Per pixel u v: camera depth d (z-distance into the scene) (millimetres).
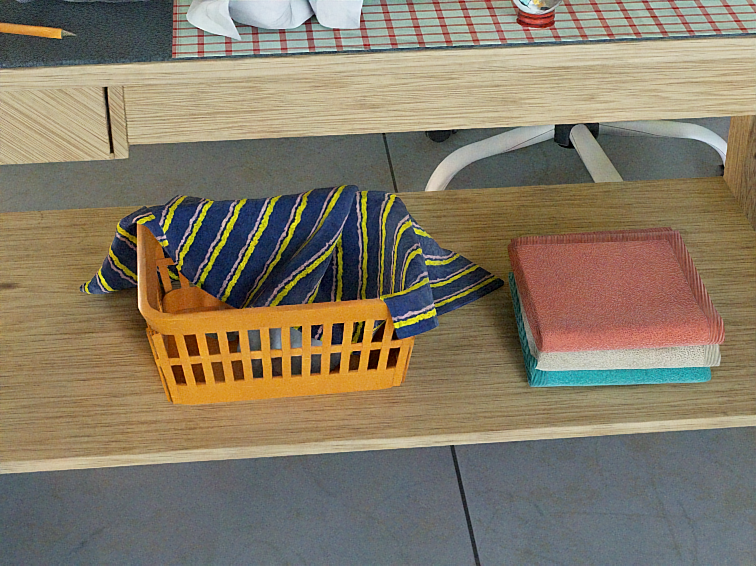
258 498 2303
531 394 2074
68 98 1693
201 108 1734
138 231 2129
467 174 3118
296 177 3110
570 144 3001
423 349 2160
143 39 1696
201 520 2263
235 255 2192
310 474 2348
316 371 2092
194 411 2045
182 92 1722
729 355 2146
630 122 2978
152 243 2147
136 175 3118
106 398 2069
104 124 1713
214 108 1736
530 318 2107
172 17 1745
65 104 1696
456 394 2074
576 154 3187
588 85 1765
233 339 2167
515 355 2148
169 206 2174
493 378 2103
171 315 1959
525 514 2272
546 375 2063
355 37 1696
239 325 1979
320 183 3089
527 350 2106
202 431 2010
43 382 2099
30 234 2418
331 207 2177
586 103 1777
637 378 2069
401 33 1705
